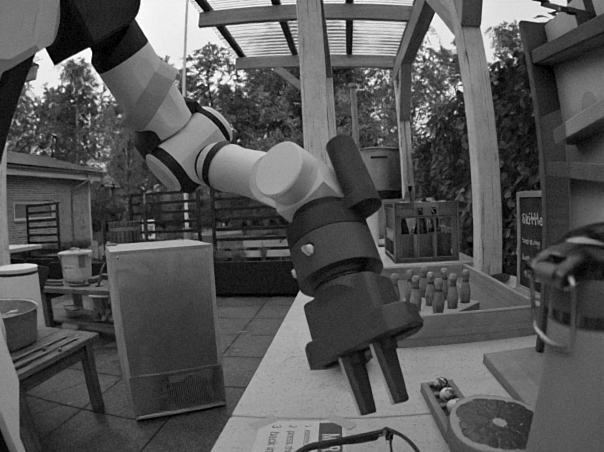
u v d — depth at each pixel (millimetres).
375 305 354
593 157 456
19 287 2315
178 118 594
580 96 467
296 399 544
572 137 466
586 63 431
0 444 329
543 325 557
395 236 1770
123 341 1699
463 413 349
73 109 22894
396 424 450
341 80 18359
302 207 437
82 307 3195
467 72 1429
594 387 166
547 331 211
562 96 522
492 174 1438
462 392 511
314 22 1488
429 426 433
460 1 1342
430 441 399
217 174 565
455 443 313
